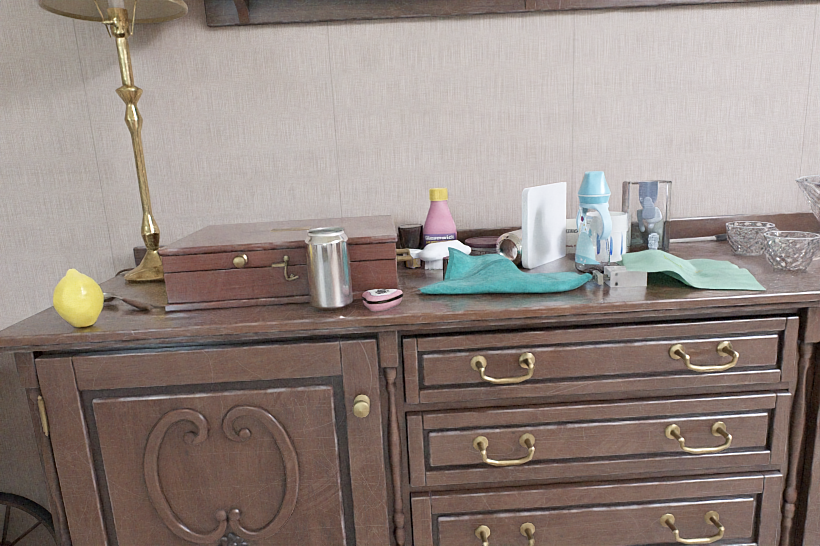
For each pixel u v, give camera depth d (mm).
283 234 965
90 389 848
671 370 882
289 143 1246
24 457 1387
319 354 847
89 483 881
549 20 1208
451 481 909
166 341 826
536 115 1249
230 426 861
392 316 820
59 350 855
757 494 941
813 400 904
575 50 1222
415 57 1215
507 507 923
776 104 1260
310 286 852
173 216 1272
